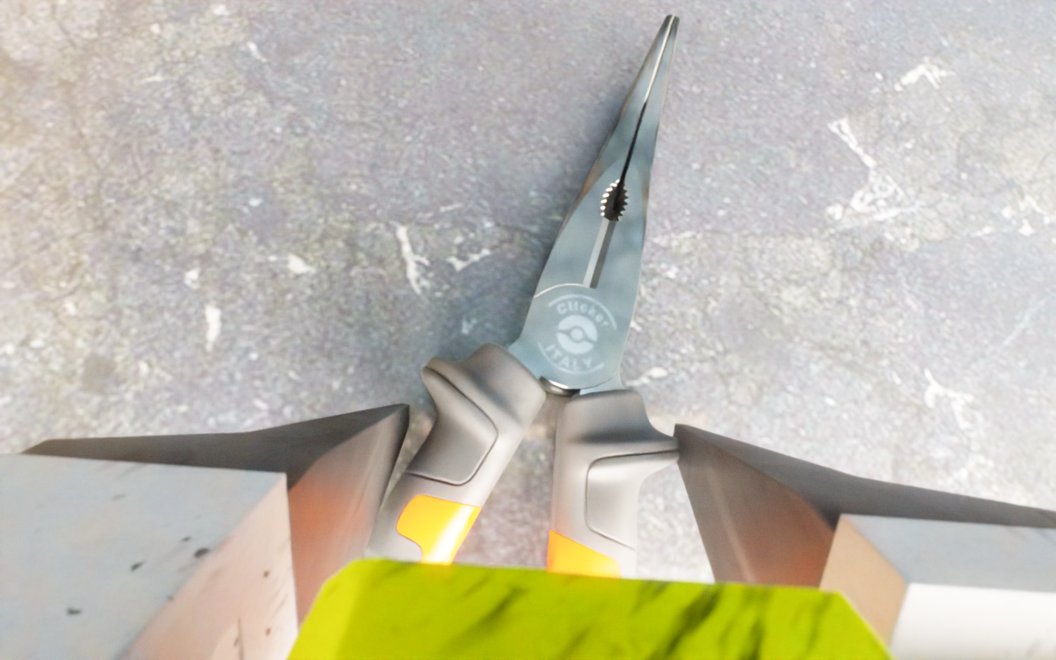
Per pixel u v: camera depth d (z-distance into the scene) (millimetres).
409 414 125
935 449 133
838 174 149
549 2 155
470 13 152
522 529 121
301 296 130
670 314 136
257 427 122
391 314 130
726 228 143
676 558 123
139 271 128
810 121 153
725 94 152
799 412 133
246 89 141
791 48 158
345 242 133
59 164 132
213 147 136
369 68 145
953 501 67
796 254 143
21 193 130
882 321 140
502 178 141
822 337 138
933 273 145
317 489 67
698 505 101
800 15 161
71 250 128
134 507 50
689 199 144
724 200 145
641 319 135
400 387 126
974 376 139
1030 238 149
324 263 132
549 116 146
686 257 140
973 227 149
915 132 155
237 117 139
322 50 145
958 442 134
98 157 133
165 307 126
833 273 142
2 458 57
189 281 128
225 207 133
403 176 139
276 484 56
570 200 141
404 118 143
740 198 145
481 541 120
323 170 137
